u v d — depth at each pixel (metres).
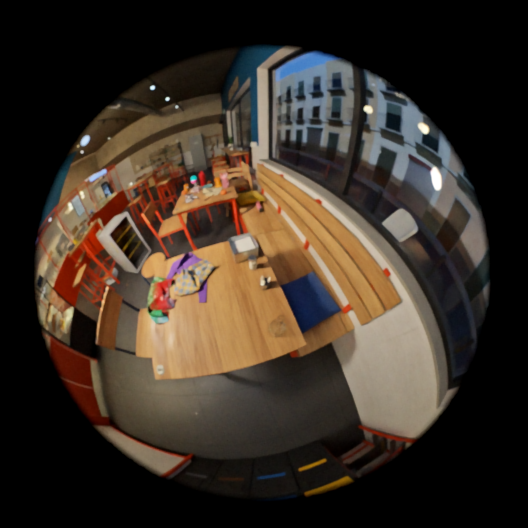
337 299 0.918
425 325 0.266
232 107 2.109
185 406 0.745
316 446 0.433
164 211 2.614
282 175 1.168
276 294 0.636
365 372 0.662
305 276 0.954
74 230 1.533
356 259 0.629
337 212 0.723
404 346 0.377
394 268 0.436
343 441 0.442
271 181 1.379
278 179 1.204
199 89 1.407
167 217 2.529
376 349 0.582
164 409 0.666
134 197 4.530
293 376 0.974
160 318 0.549
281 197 1.287
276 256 1.158
